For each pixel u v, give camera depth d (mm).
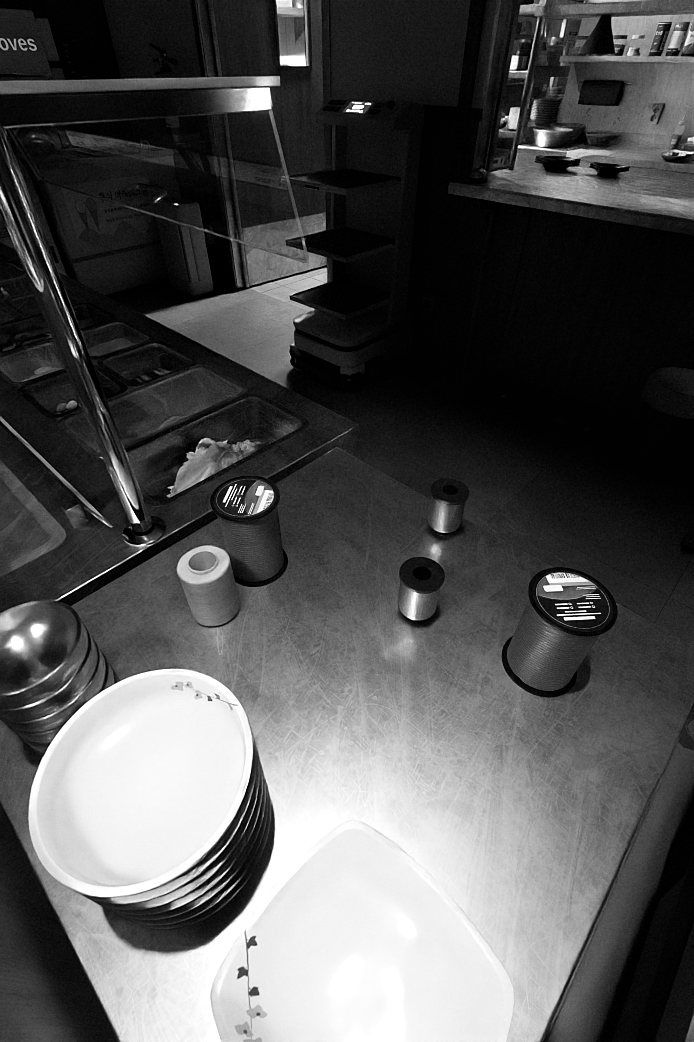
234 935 370
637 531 1919
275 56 3193
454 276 2571
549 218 2130
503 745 474
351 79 2422
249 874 367
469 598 603
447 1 1990
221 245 3767
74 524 684
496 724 489
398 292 2553
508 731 484
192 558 538
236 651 548
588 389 2386
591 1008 595
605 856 408
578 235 2087
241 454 878
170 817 316
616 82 3628
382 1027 285
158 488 891
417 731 484
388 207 2422
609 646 555
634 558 1815
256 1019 277
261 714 495
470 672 530
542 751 470
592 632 432
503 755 467
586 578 477
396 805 436
